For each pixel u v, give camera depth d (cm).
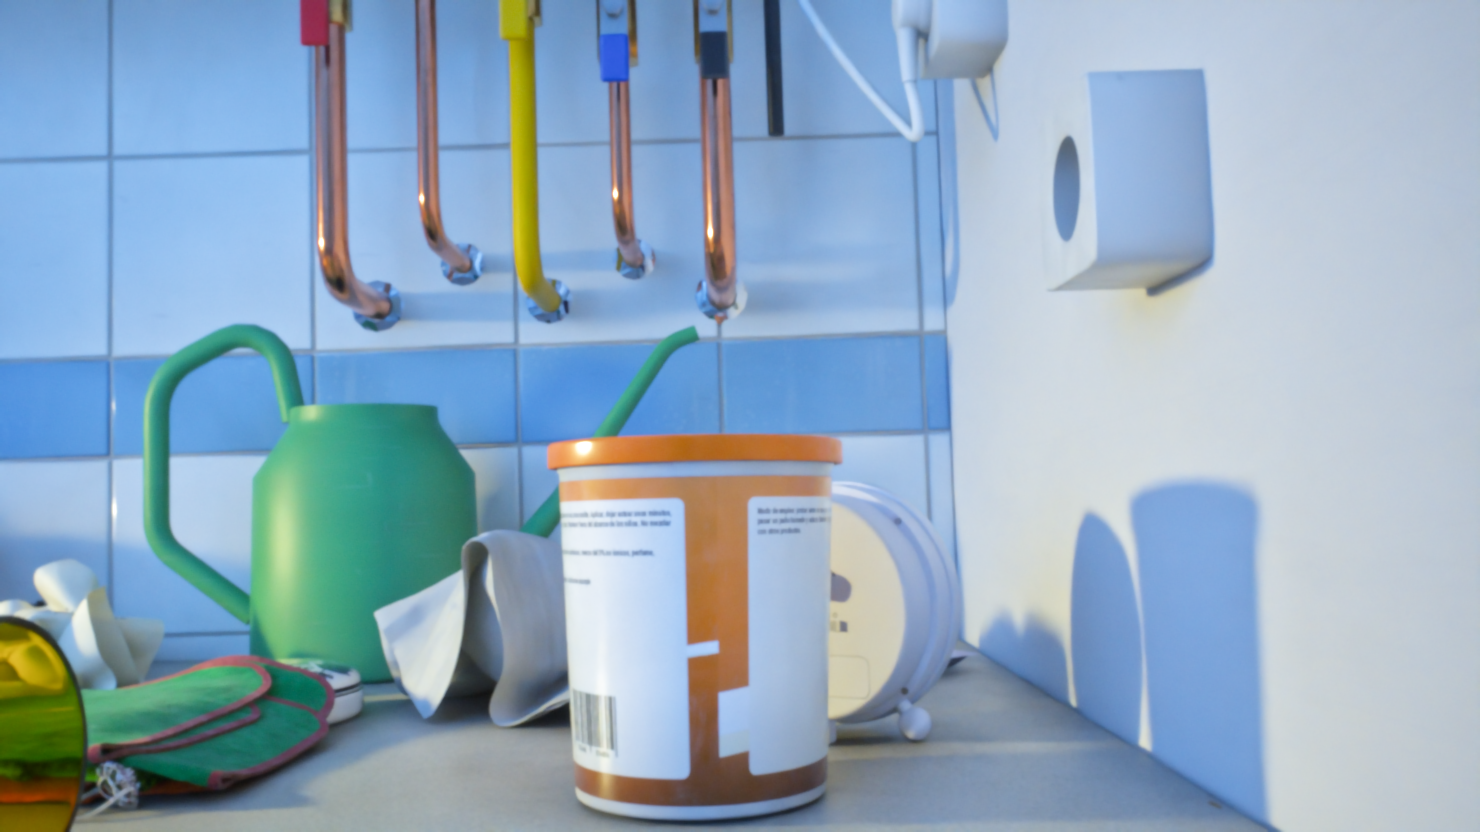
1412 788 31.0
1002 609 76.8
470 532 80.7
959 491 89.7
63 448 91.6
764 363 92.2
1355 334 33.1
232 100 93.3
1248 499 40.2
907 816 40.9
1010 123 70.8
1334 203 34.0
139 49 93.5
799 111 93.4
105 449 91.6
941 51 71.8
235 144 93.1
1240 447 40.7
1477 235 27.7
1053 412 63.5
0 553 91.1
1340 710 34.6
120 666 69.6
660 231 92.8
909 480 91.7
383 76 93.5
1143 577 50.6
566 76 93.5
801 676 42.2
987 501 80.2
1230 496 41.6
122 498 91.4
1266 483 38.8
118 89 93.3
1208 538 43.6
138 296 92.3
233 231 92.7
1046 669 66.6
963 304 86.0
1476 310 27.8
